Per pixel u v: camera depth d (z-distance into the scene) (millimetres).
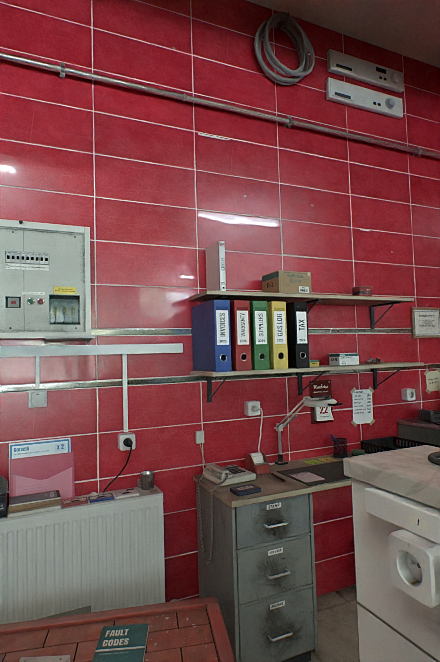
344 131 2658
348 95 2633
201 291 2201
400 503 595
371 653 681
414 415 2750
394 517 605
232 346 1968
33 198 1901
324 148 2586
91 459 1932
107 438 1966
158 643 1382
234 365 1950
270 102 2446
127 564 1835
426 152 2855
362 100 2681
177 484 2087
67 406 1904
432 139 2979
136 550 1849
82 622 1497
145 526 1871
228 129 2324
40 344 1876
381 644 661
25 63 1872
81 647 1374
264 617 1766
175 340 2128
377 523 668
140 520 1870
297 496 1866
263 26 2373
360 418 2568
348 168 2652
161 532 1897
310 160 2537
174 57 2220
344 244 2602
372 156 2740
